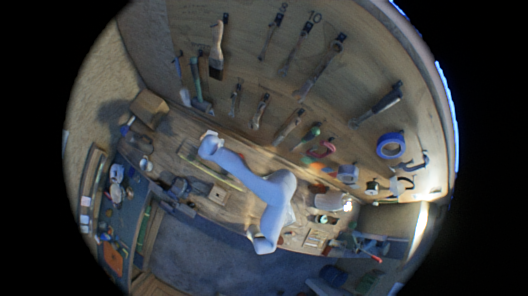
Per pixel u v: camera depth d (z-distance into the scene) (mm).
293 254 1676
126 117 779
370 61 188
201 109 610
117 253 487
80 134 304
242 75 423
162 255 1244
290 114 506
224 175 889
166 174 840
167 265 1208
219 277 1353
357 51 188
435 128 148
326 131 489
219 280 1334
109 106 535
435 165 212
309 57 269
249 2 179
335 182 903
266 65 349
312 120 476
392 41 110
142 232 1091
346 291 1015
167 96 887
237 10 205
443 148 143
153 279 958
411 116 207
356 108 326
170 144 900
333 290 1108
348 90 293
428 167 254
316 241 935
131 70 588
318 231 953
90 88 281
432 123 151
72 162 239
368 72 214
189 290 1135
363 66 210
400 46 103
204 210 843
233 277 1398
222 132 1008
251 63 361
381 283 622
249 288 1373
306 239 915
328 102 368
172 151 892
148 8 176
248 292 1342
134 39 343
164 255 1255
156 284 902
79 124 275
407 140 273
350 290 984
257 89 459
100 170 487
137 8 152
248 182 412
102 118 502
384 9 64
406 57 111
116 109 624
